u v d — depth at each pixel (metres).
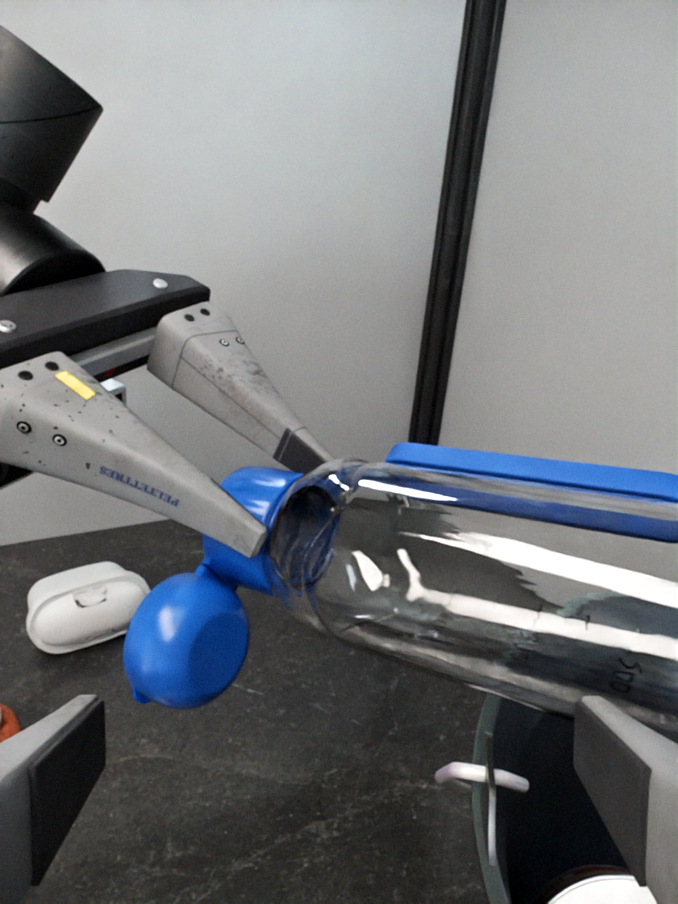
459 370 0.828
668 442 0.565
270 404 0.274
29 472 0.299
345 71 0.666
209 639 0.233
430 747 0.545
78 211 0.625
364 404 0.852
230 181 0.668
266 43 0.627
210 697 0.238
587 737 0.111
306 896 0.435
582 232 0.621
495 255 0.738
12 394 0.215
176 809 0.481
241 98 0.639
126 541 0.763
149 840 0.459
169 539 0.773
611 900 0.272
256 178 0.677
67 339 0.249
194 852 0.455
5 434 0.221
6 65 0.251
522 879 0.345
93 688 0.572
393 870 0.454
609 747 0.102
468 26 0.685
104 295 0.268
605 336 0.612
